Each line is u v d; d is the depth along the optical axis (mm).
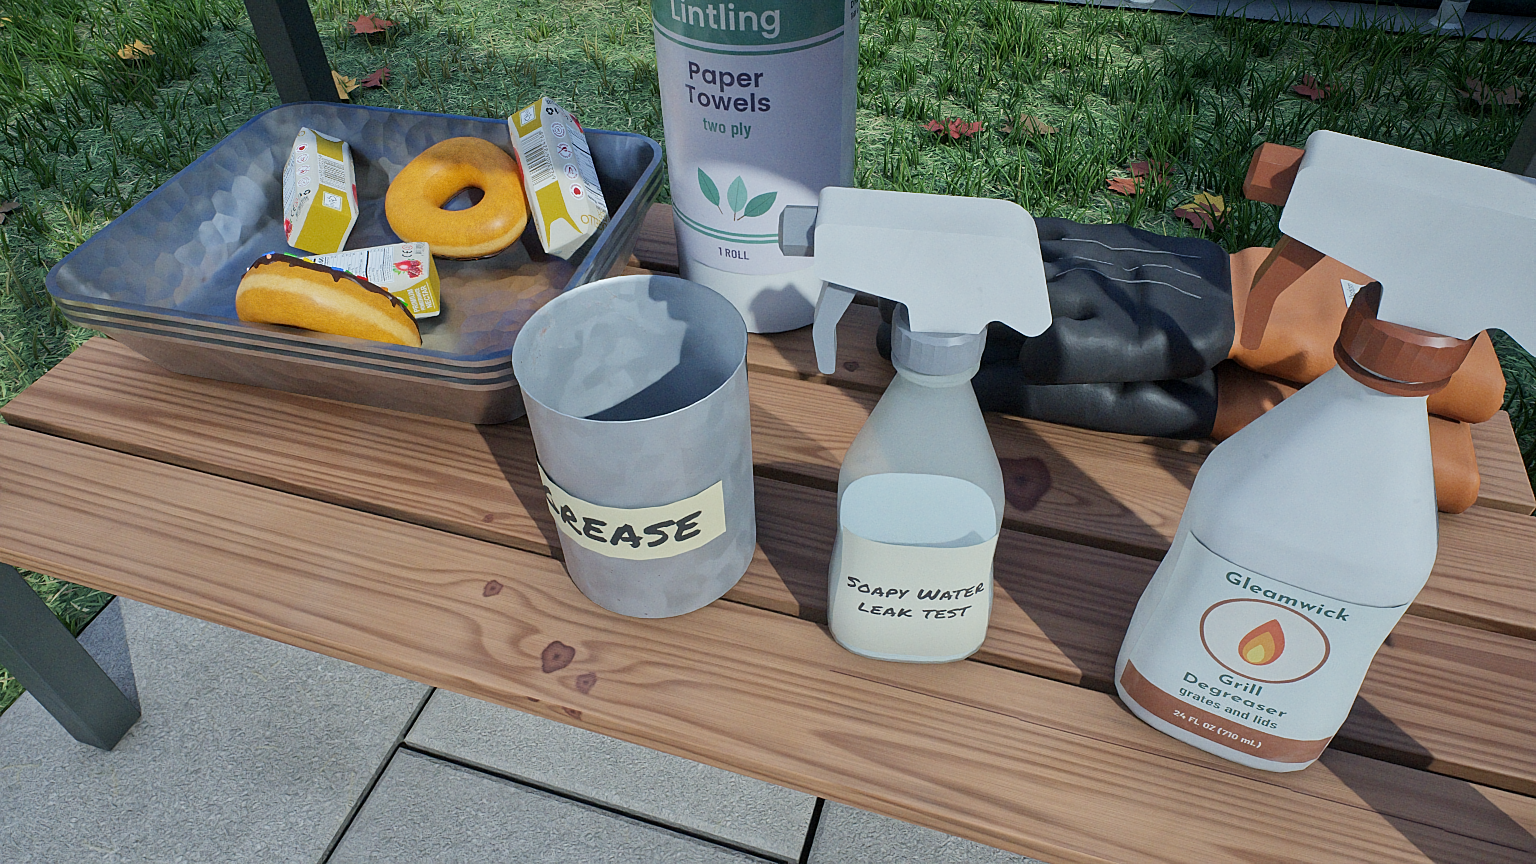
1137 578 510
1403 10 1639
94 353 668
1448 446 527
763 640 489
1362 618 357
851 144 608
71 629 803
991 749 444
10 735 741
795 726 455
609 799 695
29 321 1123
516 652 488
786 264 624
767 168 577
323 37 1693
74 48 1622
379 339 563
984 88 1448
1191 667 410
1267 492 348
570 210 655
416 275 629
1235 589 374
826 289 357
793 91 548
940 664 476
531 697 470
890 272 344
